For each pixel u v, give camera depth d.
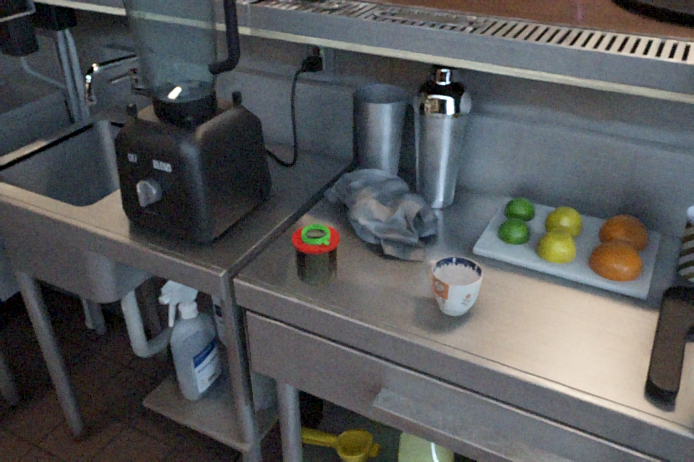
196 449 1.621
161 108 0.983
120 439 1.649
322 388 0.975
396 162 1.143
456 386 0.844
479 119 1.109
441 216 1.100
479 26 0.971
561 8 1.046
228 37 0.909
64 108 1.604
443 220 1.089
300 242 0.920
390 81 1.188
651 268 0.951
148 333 1.986
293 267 0.980
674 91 0.842
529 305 0.900
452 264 0.899
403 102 1.075
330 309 0.896
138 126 0.989
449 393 0.851
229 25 0.899
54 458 1.602
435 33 0.956
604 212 1.083
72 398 1.572
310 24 1.048
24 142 1.528
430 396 0.871
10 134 1.490
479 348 0.828
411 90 1.177
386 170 1.137
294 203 1.141
